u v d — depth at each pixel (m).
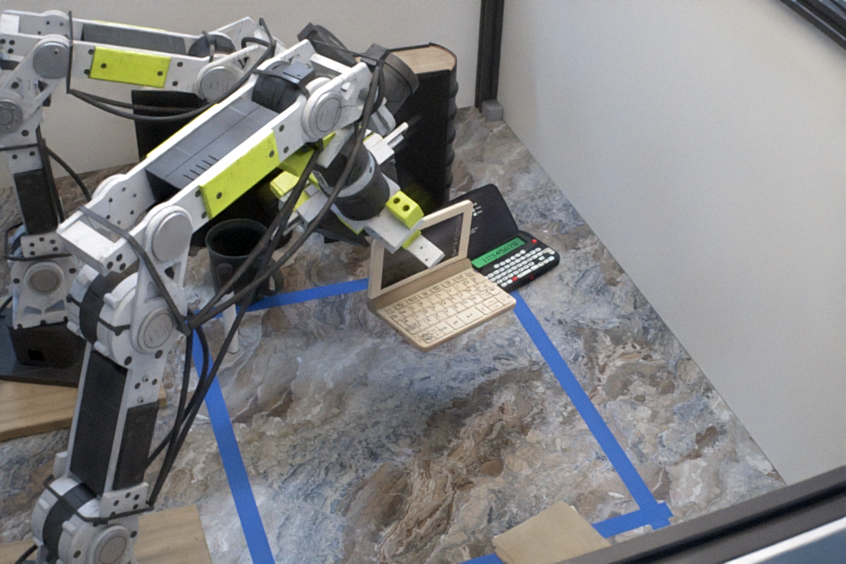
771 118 1.153
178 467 1.259
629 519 1.216
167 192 0.922
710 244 1.329
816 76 1.061
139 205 0.908
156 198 0.915
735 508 0.507
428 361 1.413
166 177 0.883
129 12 1.590
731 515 0.504
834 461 1.154
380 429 1.318
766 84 1.148
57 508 0.953
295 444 1.295
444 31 1.803
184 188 0.872
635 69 1.416
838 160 1.056
